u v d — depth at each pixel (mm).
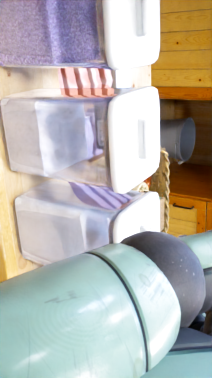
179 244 81
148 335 63
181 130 2440
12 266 493
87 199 546
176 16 2098
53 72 599
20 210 562
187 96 2202
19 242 593
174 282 76
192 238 88
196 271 80
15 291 61
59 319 56
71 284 63
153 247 79
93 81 800
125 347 59
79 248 524
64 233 530
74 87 746
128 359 58
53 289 61
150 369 62
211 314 107
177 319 71
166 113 2858
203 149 2952
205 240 88
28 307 57
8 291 61
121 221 470
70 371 53
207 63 2092
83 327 57
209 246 87
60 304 59
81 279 64
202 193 2448
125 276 68
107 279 66
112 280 66
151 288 69
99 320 59
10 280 65
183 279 77
